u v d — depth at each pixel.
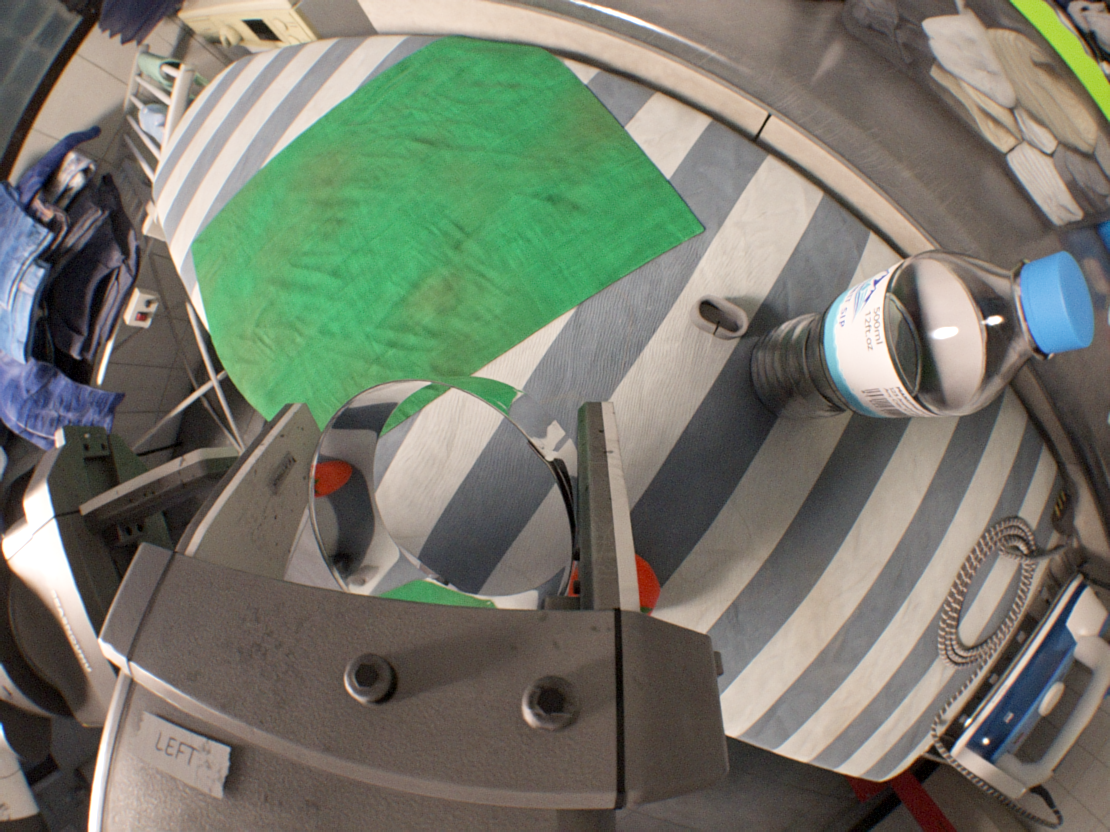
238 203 0.273
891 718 0.246
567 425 0.259
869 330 0.116
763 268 0.247
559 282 0.255
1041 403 0.233
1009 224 0.175
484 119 0.255
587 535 0.069
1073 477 0.237
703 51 0.197
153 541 0.095
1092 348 0.167
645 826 1.133
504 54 0.252
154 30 0.297
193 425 1.209
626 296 0.254
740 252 0.247
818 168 0.258
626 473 0.258
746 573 0.254
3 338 0.200
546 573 0.263
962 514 0.238
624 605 0.058
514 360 0.260
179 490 0.078
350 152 0.263
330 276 0.267
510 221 0.256
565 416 0.259
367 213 0.263
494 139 0.255
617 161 0.250
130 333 0.810
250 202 0.272
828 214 0.241
